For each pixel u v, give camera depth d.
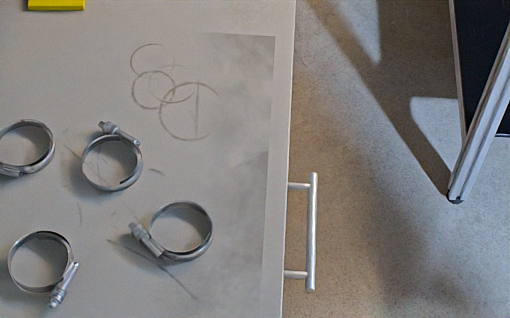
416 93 2.365
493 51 2.144
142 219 1.145
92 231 1.135
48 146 1.197
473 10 2.207
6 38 1.287
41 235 1.119
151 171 1.181
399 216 2.181
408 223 2.172
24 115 1.221
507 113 2.054
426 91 2.369
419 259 2.124
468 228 2.168
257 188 1.171
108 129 1.192
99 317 1.078
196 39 1.292
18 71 1.258
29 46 1.280
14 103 1.231
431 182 2.230
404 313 2.055
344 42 2.446
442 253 2.133
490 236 2.158
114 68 1.263
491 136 1.958
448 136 2.300
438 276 2.103
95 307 1.084
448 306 2.066
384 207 2.193
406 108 2.341
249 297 1.094
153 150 1.197
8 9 1.314
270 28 1.305
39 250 1.120
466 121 2.041
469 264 2.120
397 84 2.379
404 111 2.336
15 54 1.273
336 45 2.440
